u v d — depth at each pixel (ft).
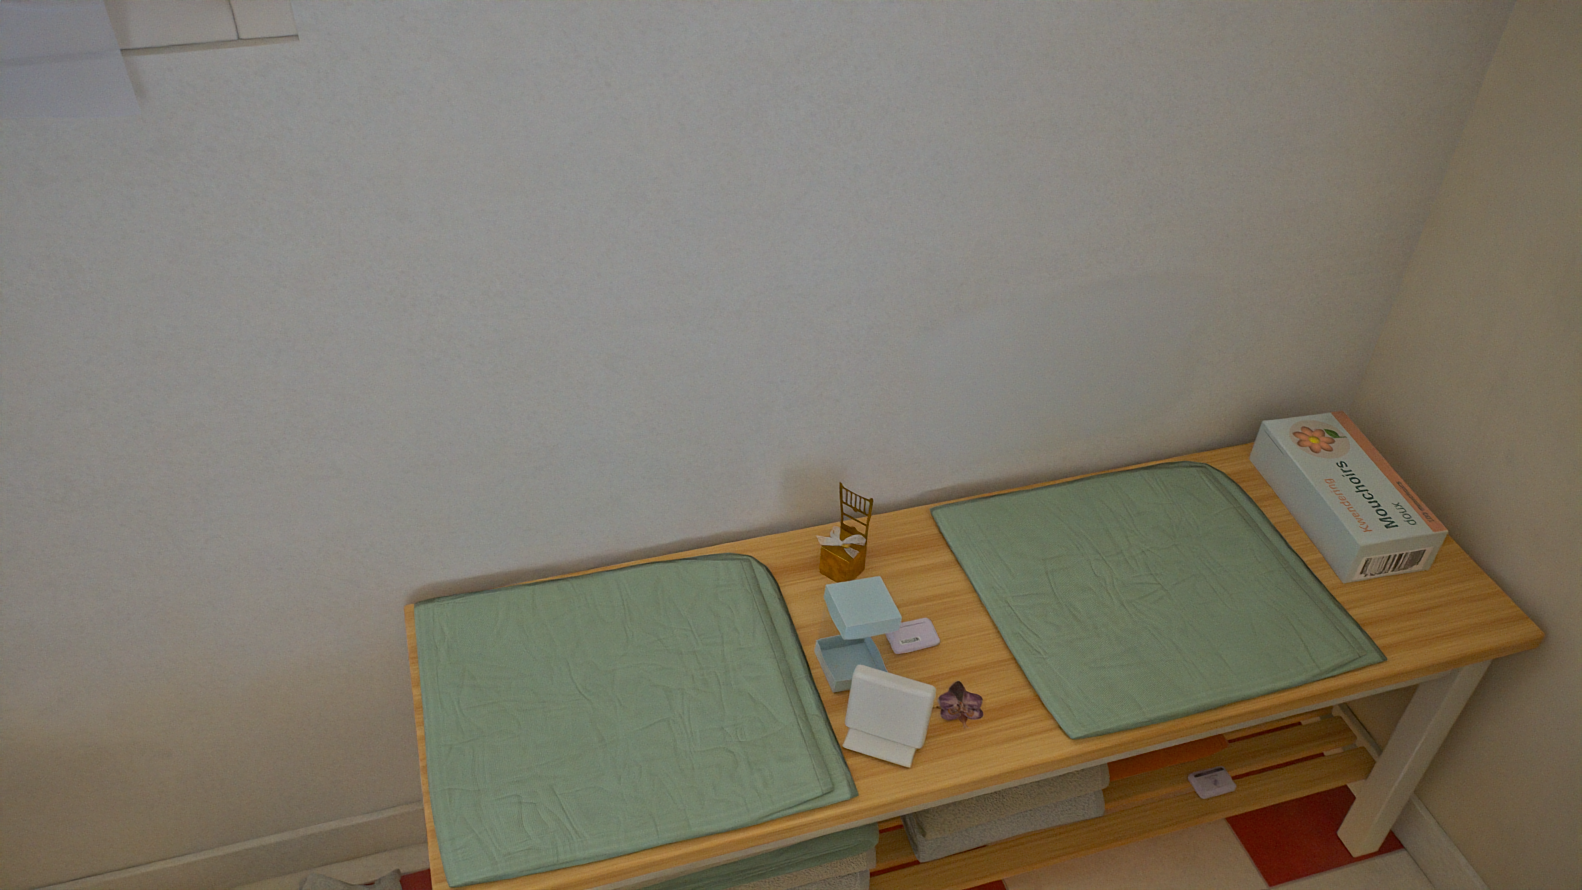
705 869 4.399
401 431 4.183
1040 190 4.338
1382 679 4.526
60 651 4.341
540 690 4.296
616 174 3.821
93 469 3.929
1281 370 5.320
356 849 5.448
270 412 3.988
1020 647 4.501
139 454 3.944
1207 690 4.383
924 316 4.543
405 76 3.444
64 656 4.360
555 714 4.227
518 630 4.492
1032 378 4.907
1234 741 6.128
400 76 3.440
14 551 4.032
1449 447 5.091
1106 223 4.520
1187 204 4.577
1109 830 5.239
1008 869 5.087
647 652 4.431
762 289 4.254
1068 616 4.631
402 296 3.867
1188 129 4.361
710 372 4.413
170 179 3.432
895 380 4.699
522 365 4.160
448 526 4.503
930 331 4.597
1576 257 4.375
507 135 3.639
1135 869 5.586
